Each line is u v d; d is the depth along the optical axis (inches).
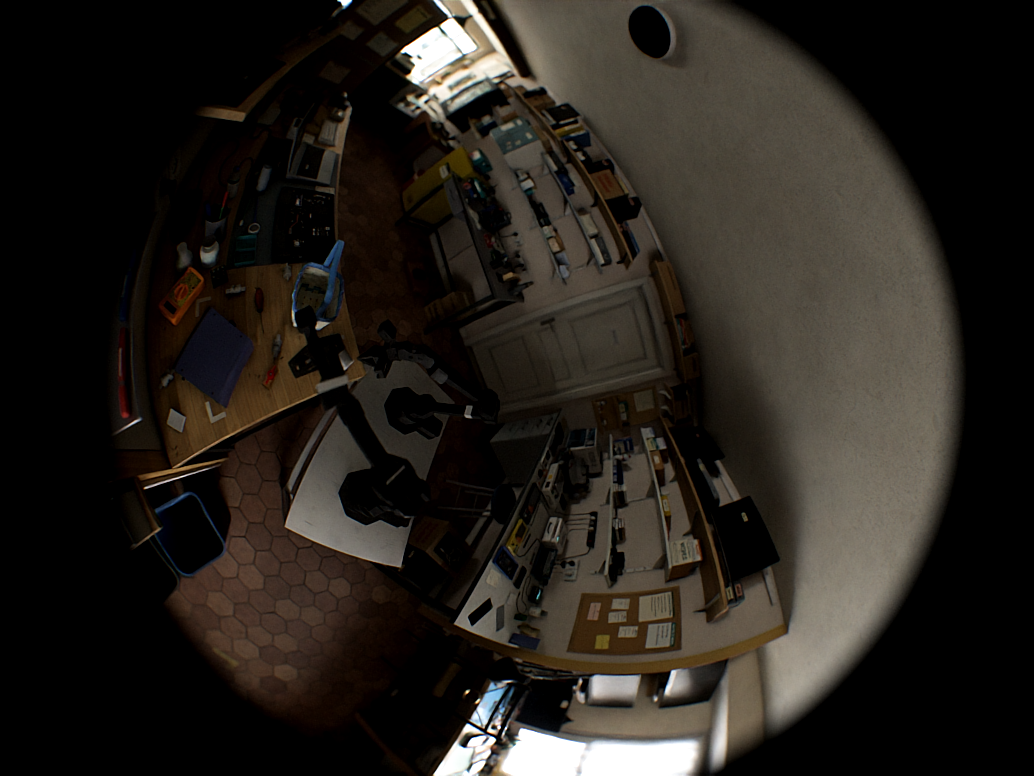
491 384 101.92
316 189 11.83
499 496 52.97
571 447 76.32
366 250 50.15
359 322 47.98
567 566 41.57
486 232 62.28
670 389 65.17
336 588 17.75
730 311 33.54
